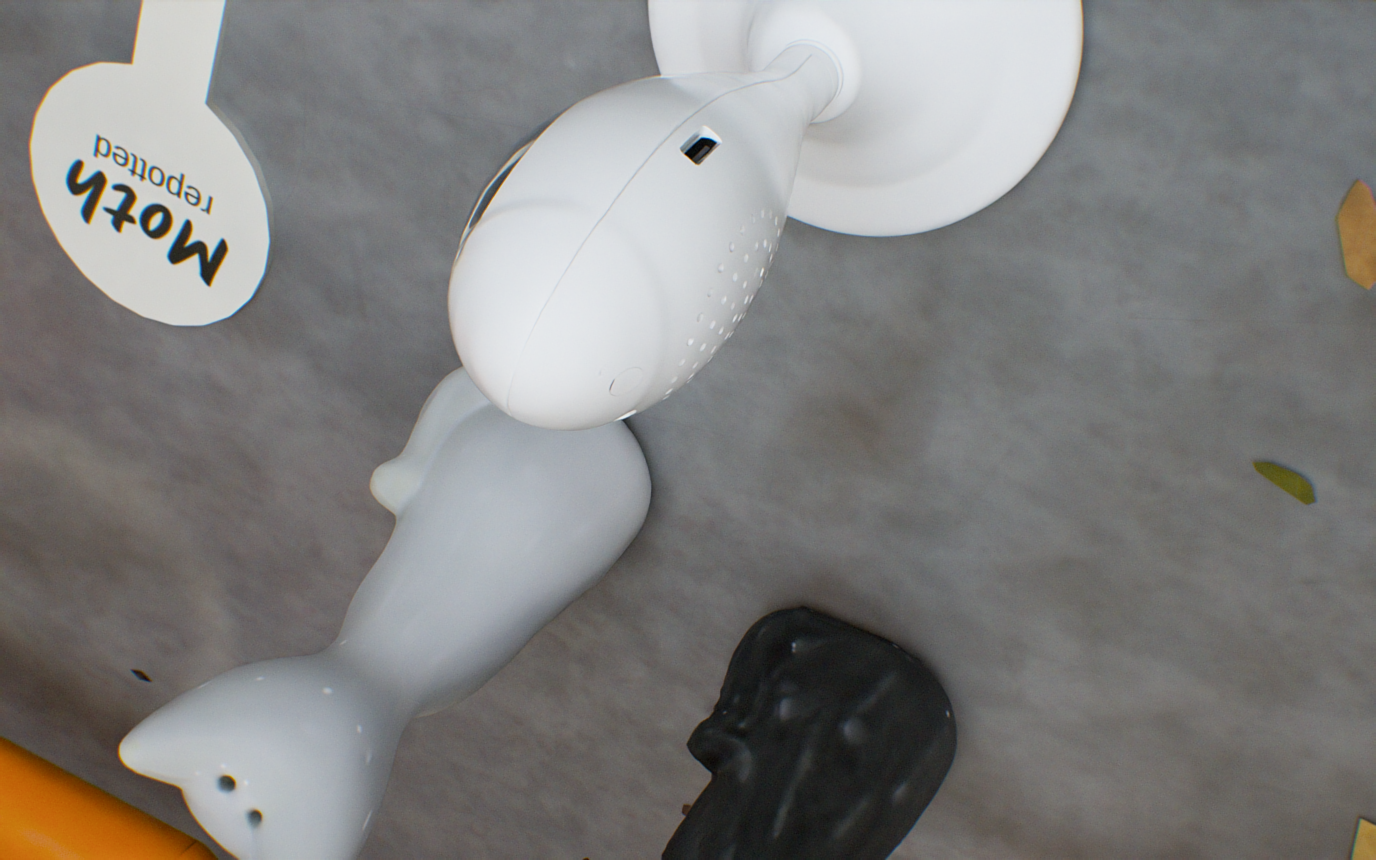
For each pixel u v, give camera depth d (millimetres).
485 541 324
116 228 377
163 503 413
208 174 361
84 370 403
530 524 327
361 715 292
